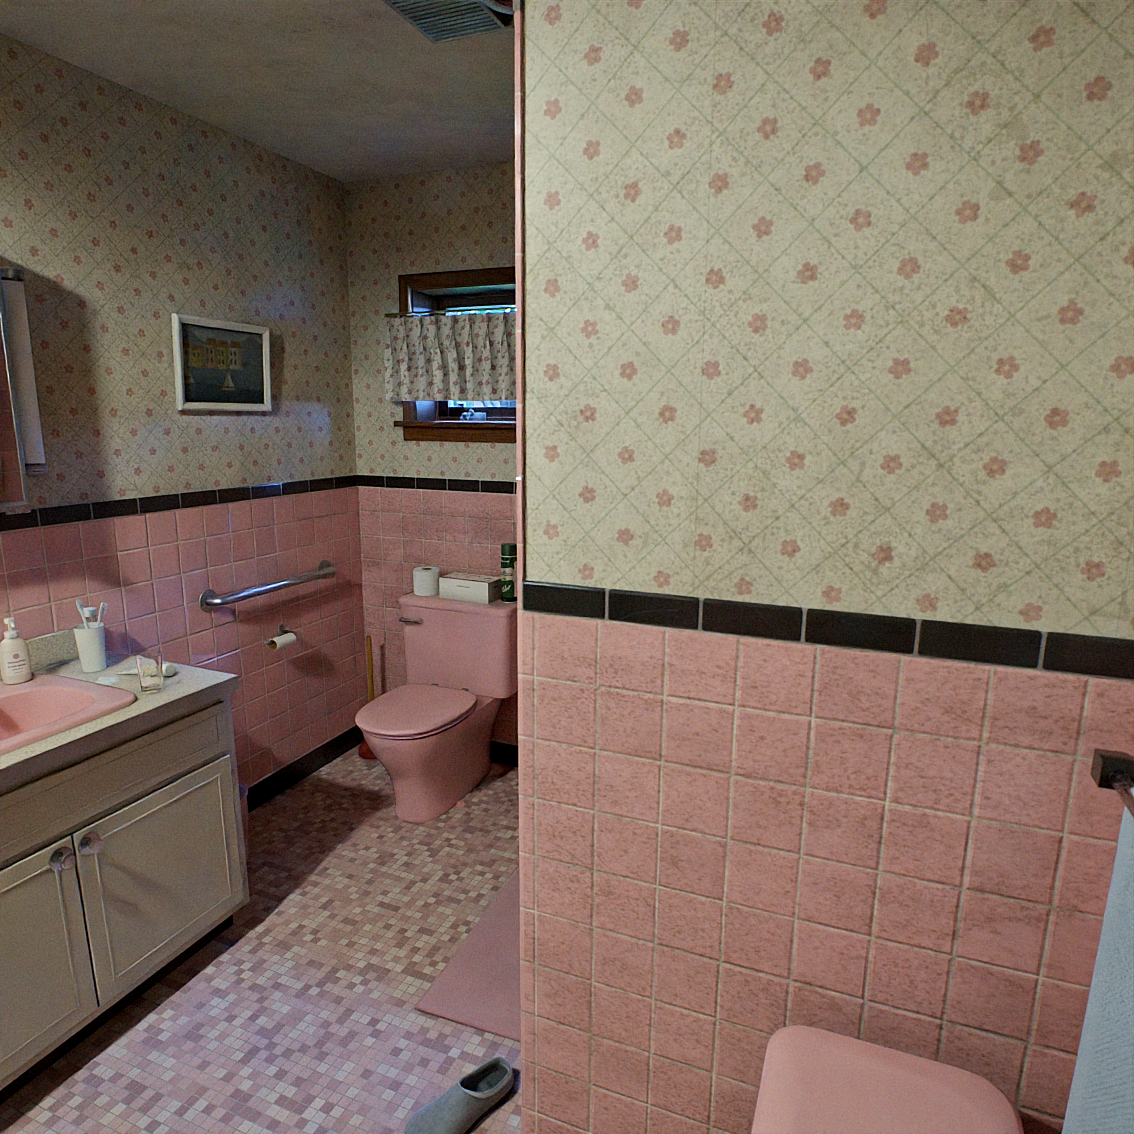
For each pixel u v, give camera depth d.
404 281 2.981
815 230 0.933
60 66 1.951
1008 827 0.969
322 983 1.963
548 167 1.044
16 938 1.515
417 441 3.109
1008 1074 1.027
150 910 1.816
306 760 3.086
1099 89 0.801
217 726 1.967
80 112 2.012
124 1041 1.764
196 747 1.910
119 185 2.136
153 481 2.328
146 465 2.300
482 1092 1.580
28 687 1.839
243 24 1.783
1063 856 0.950
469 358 2.842
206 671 2.022
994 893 0.991
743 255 0.970
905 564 0.965
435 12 1.671
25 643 1.871
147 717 1.746
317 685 3.117
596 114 1.006
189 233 2.369
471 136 2.508
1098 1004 0.804
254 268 2.628
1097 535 0.879
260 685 2.815
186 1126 1.552
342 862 2.505
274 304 2.730
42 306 1.968
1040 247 0.848
